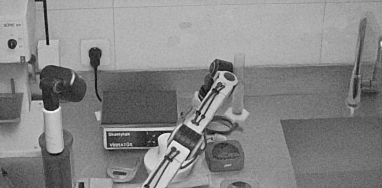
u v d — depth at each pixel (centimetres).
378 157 279.0
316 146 274.8
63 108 272.1
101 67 271.3
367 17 251.4
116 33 265.5
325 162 278.3
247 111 271.9
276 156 253.7
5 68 256.3
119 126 248.7
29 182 242.8
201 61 272.8
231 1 262.8
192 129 206.3
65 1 258.7
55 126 168.2
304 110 272.6
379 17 269.3
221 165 246.3
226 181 237.8
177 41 268.5
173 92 260.9
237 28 267.7
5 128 259.4
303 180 277.1
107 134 250.6
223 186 236.1
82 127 264.1
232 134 262.2
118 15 262.4
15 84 259.4
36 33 263.5
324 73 276.2
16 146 252.3
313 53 274.3
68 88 166.8
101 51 267.7
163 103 256.2
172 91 261.3
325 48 273.6
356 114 271.1
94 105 273.6
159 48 269.3
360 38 262.3
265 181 244.5
